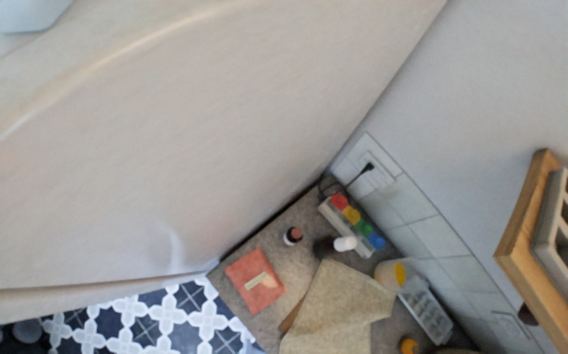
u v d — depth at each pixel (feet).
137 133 0.333
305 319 2.204
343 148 2.327
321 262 2.428
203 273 2.649
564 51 0.589
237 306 2.205
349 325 2.157
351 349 2.144
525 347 1.534
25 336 3.400
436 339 2.214
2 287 0.319
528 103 0.816
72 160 0.274
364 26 0.531
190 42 0.271
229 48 0.325
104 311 4.344
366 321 2.189
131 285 0.976
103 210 0.412
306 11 0.360
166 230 0.743
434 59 1.088
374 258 2.523
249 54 0.366
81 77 0.206
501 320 1.644
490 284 1.604
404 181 1.871
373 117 1.747
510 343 1.692
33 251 0.330
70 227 0.369
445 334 2.183
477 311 1.917
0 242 0.257
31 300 0.436
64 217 0.339
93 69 0.210
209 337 4.479
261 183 1.127
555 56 0.626
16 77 0.188
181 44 0.264
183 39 0.260
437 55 1.060
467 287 1.879
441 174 1.515
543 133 0.820
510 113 0.913
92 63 0.207
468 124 1.145
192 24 0.252
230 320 4.658
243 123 0.547
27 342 3.426
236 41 0.322
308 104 0.725
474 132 1.140
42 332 3.915
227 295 2.231
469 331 2.205
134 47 0.226
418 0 0.590
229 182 0.808
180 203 0.657
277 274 2.359
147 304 4.545
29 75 0.190
